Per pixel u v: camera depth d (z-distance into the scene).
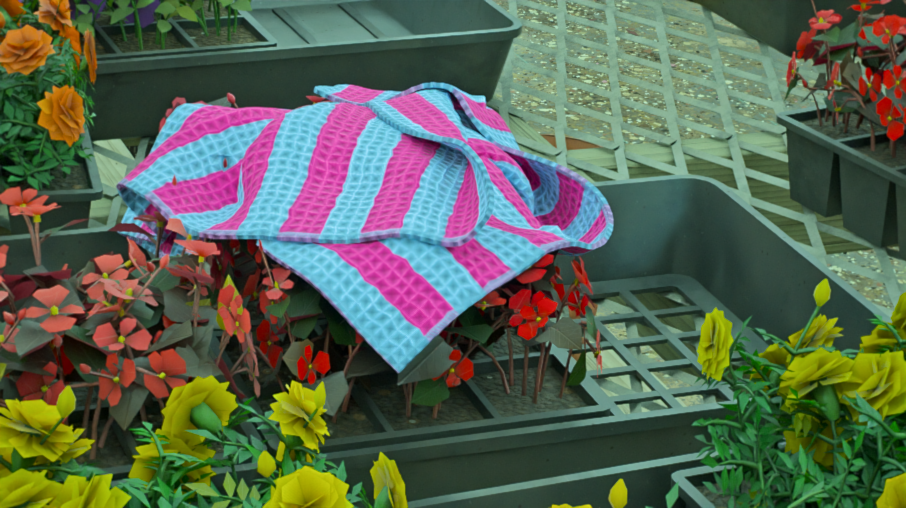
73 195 1.312
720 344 0.982
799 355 1.033
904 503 0.870
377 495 0.870
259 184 1.087
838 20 1.453
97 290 1.044
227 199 1.115
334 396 1.040
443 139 1.093
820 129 1.491
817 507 0.988
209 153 1.121
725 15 1.875
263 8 1.836
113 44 1.549
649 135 1.629
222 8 1.654
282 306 1.033
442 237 1.043
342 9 1.845
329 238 1.051
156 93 1.544
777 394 0.977
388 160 1.099
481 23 1.690
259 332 1.077
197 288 1.030
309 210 1.070
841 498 0.981
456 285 1.037
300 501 0.827
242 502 0.883
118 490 0.835
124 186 1.108
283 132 1.109
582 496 1.026
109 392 1.000
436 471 1.060
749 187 1.628
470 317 1.094
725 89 1.733
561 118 1.653
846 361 0.968
